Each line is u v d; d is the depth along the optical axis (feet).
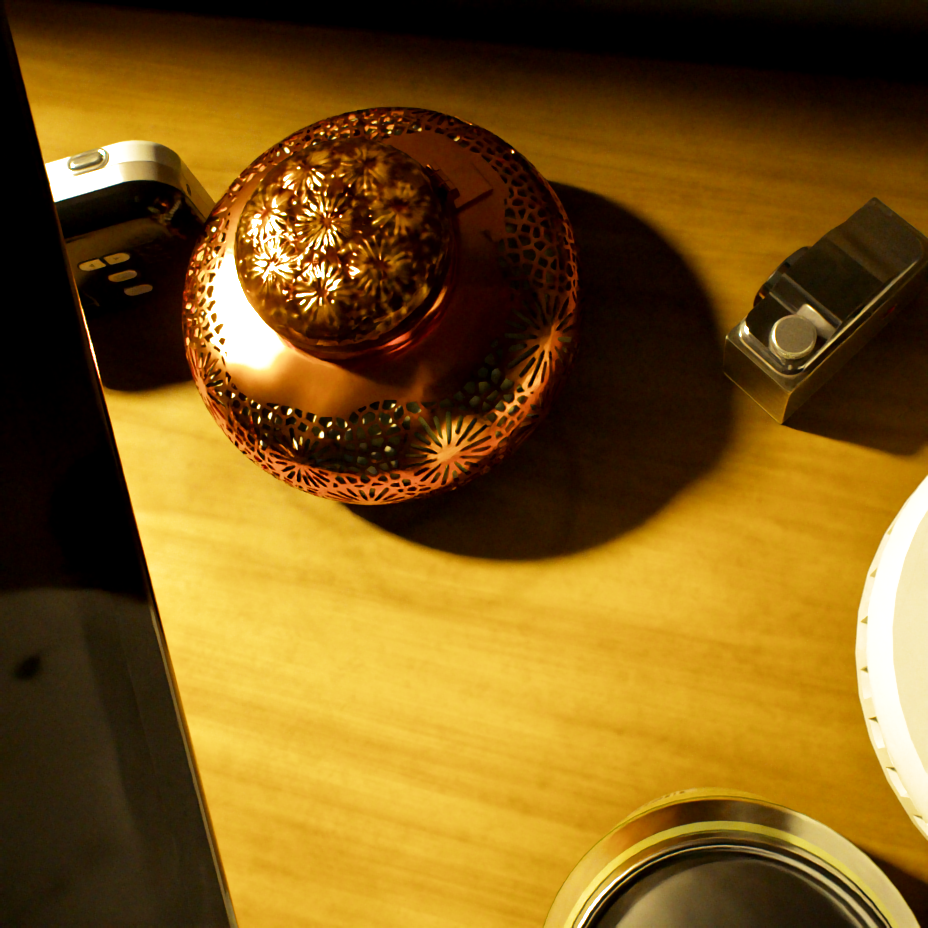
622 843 0.615
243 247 0.909
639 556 1.019
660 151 1.117
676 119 1.123
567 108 1.149
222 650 1.070
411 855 0.989
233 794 1.033
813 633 0.974
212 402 0.997
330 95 1.207
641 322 1.075
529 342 0.939
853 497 0.997
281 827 1.017
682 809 0.621
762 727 0.962
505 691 1.010
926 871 0.910
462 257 0.945
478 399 0.937
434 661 1.029
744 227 1.080
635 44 1.245
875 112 1.085
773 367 0.942
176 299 1.178
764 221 1.078
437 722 1.015
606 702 0.991
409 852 0.990
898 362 1.020
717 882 0.577
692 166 1.107
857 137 1.082
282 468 0.979
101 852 0.193
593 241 1.106
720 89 1.122
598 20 1.219
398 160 0.904
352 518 1.080
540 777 0.986
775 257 1.067
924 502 0.863
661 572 1.011
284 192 0.904
